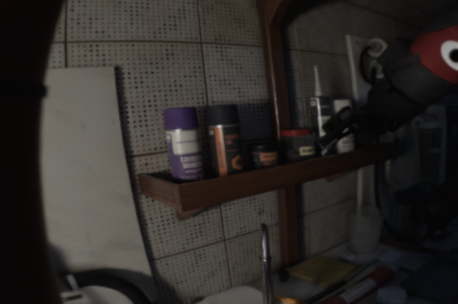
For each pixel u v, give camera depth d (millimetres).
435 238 705
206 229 815
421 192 1069
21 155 102
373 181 1115
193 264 802
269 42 832
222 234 844
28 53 102
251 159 769
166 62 713
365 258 929
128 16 647
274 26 833
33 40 102
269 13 809
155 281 746
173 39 715
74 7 577
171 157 646
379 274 739
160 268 751
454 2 266
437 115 1308
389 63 381
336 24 1022
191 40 740
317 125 865
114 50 643
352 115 412
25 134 105
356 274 769
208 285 834
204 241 815
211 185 593
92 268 643
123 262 683
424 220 723
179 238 775
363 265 885
